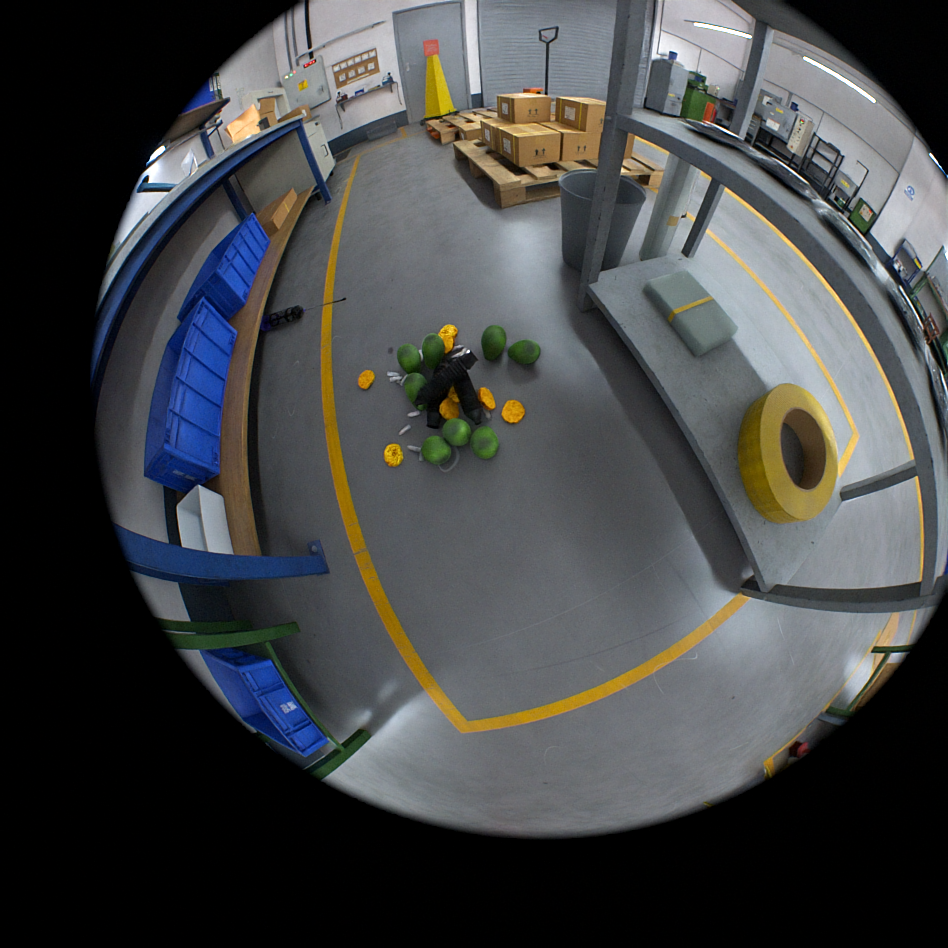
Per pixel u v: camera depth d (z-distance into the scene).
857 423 0.676
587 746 0.268
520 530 0.575
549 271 0.916
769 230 1.253
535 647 0.447
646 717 0.315
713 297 0.737
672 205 0.696
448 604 0.487
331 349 0.775
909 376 0.101
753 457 0.470
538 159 1.082
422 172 1.390
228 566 0.183
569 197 0.675
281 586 0.421
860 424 0.674
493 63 2.020
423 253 0.969
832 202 2.635
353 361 0.755
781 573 0.393
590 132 1.015
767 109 2.200
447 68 1.891
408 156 1.616
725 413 0.574
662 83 2.580
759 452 0.453
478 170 1.237
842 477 0.586
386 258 0.968
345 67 1.100
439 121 1.979
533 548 0.558
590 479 0.629
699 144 0.264
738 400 0.589
